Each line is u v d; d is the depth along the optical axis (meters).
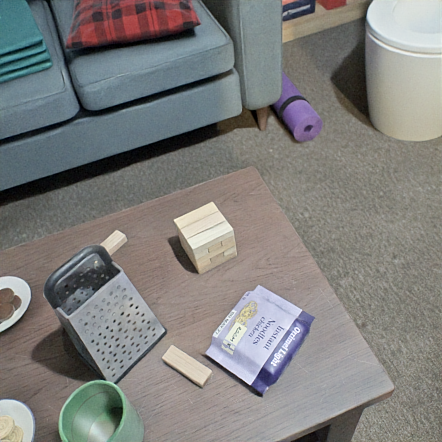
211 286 0.746
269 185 1.489
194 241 0.715
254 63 1.374
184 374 0.647
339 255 1.281
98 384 0.565
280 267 0.755
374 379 0.623
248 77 1.410
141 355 0.673
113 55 1.278
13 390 0.669
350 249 1.291
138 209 0.877
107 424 0.617
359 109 1.689
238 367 0.638
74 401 0.562
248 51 1.342
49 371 0.682
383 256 1.264
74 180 1.608
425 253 1.256
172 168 1.594
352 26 2.072
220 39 1.302
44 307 0.756
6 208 1.552
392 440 0.969
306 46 2.009
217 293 0.736
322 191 1.446
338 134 1.613
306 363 0.646
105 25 1.228
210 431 0.602
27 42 1.184
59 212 1.513
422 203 1.370
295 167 1.530
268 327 0.652
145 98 1.370
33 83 1.229
